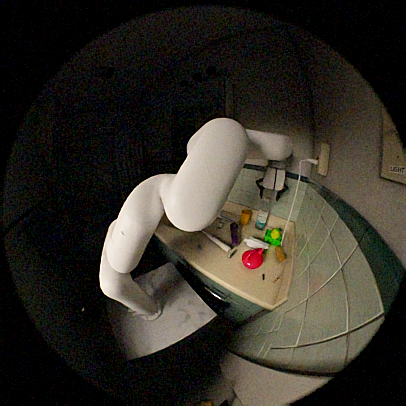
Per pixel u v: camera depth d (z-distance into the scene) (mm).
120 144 1185
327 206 191
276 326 159
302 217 445
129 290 193
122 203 2082
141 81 658
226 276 409
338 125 90
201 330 578
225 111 492
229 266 454
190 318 316
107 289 148
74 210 1040
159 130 1104
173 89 718
